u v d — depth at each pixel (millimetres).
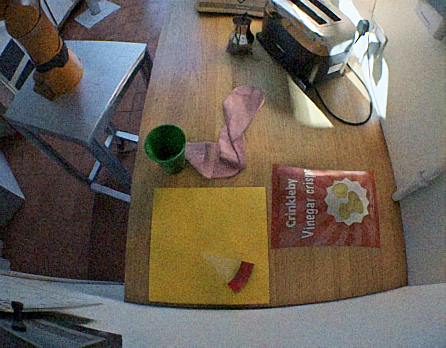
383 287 493
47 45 568
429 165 453
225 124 648
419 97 470
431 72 411
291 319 337
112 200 1515
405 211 544
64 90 723
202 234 547
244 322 336
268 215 565
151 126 652
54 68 645
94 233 1437
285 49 651
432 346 103
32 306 154
